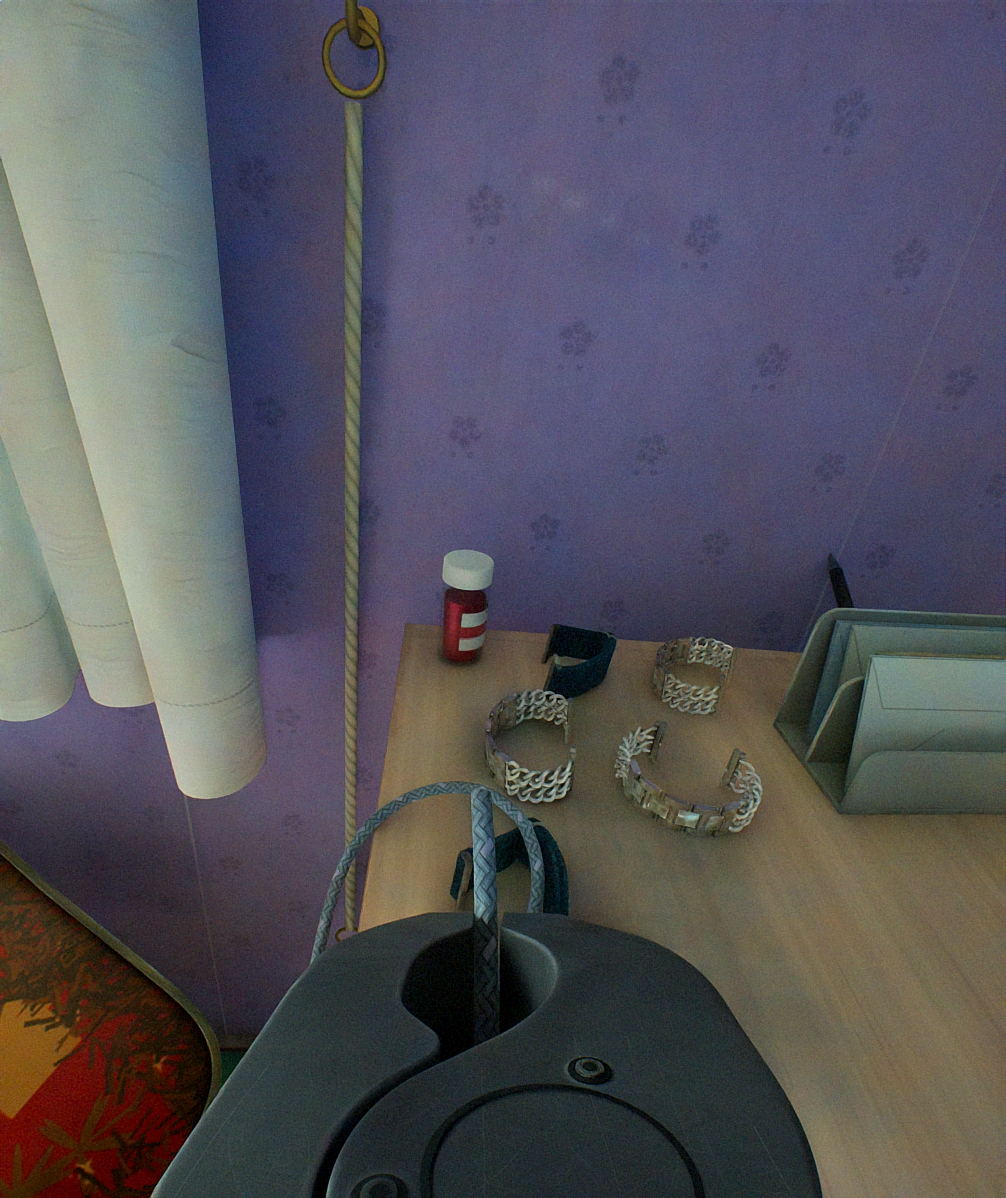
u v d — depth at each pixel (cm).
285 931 71.5
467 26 33.7
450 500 46.8
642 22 33.8
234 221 37.8
